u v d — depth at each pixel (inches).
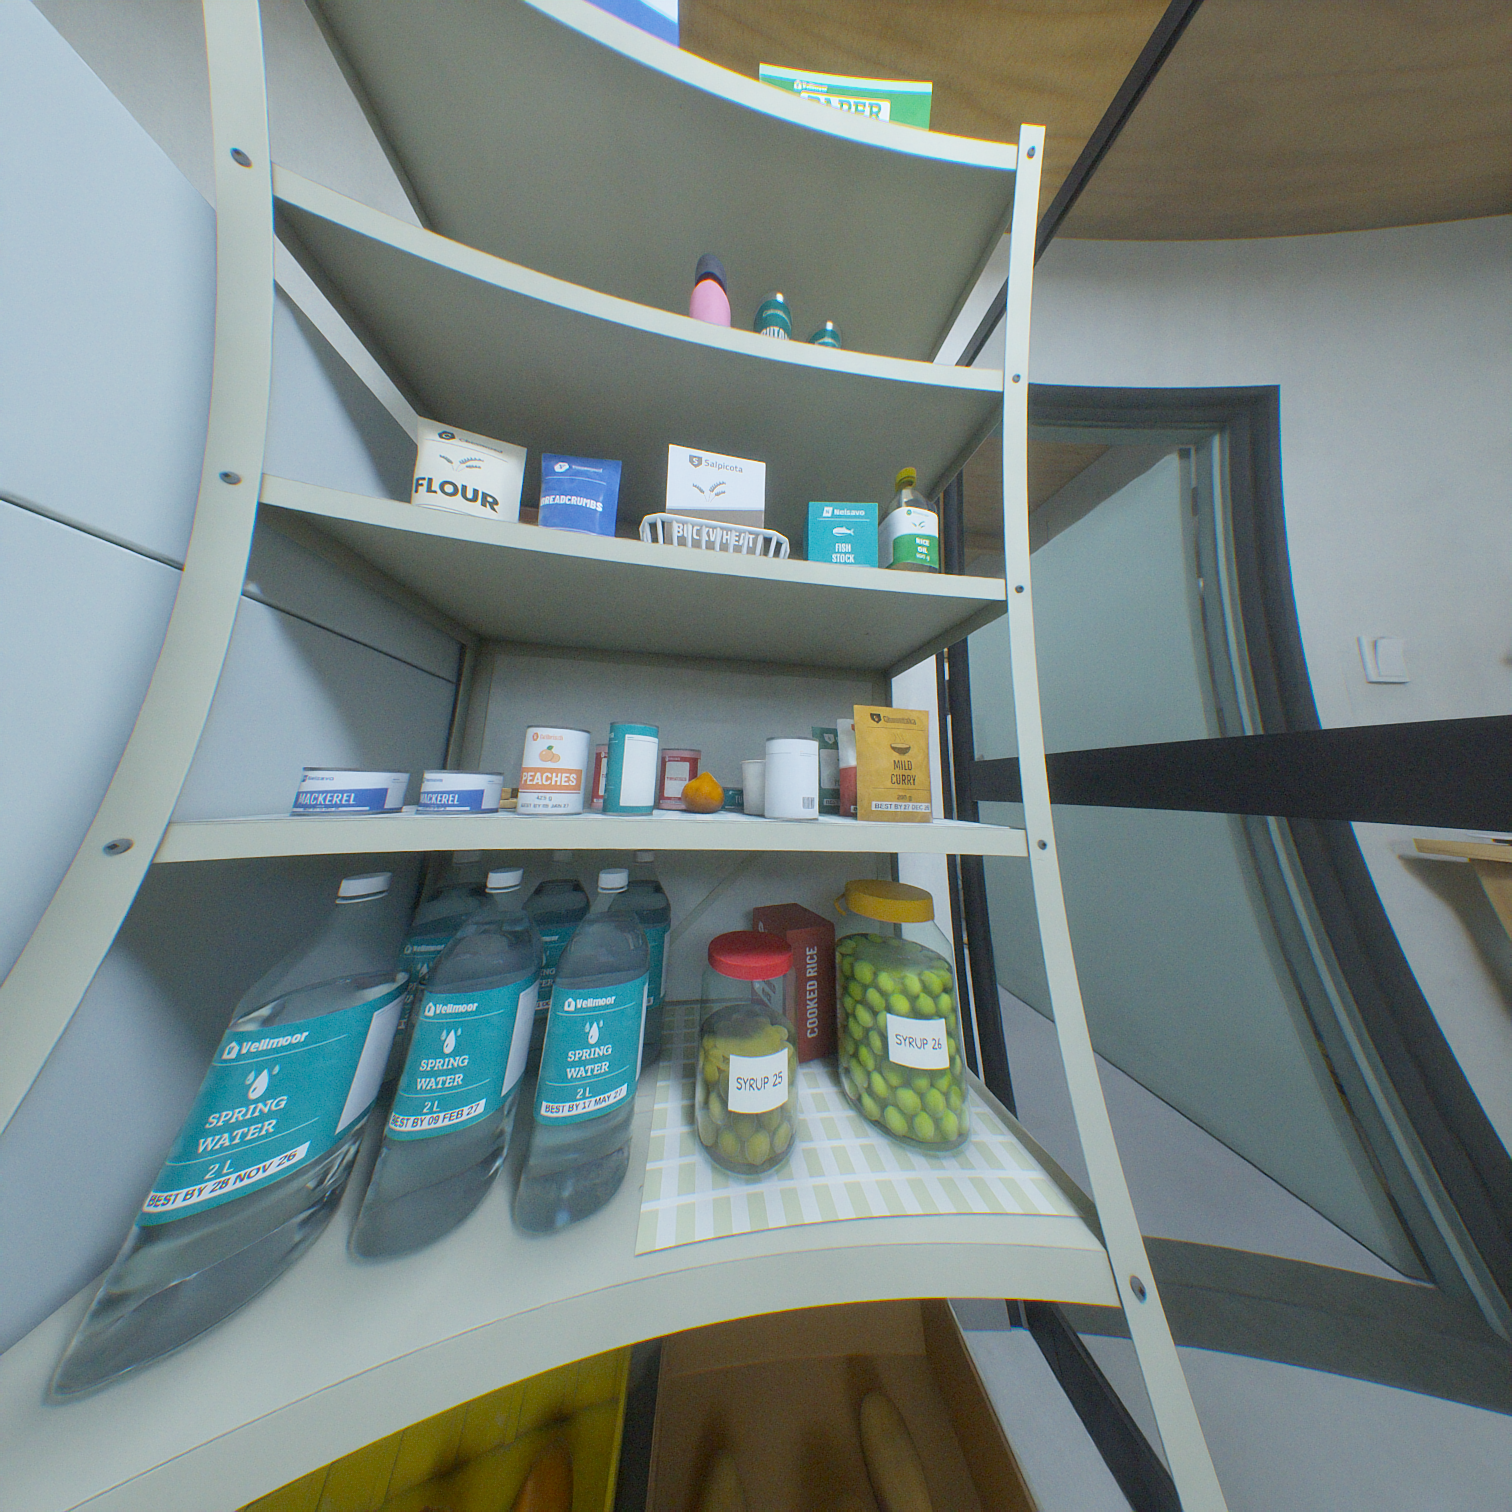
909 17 37.18
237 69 19.16
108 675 14.86
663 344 22.08
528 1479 19.97
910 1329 25.17
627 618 27.02
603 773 24.05
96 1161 16.61
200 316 17.54
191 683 15.38
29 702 13.78
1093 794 24.07
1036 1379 28.57
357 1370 13.59
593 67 23.45
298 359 20.40
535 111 24.66
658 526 19.84
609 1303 14.35
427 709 27.36
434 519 17.56
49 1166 15.77
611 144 25.11
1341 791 16.60
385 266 20.85
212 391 17.10
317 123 36.97
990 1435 20.79
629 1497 21.42
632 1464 22.01
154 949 16.44
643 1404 23.27
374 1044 16.90
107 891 14.28
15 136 14.93
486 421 27.11
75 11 35.48
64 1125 15.76
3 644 13.47
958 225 27.37
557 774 17.59
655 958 23.72
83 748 14.54
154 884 16.13
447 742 30.67
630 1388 23.67
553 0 22.04
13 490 13.72
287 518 18.71
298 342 20.50
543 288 20.01
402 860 26.17
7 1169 15.12
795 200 26.27
